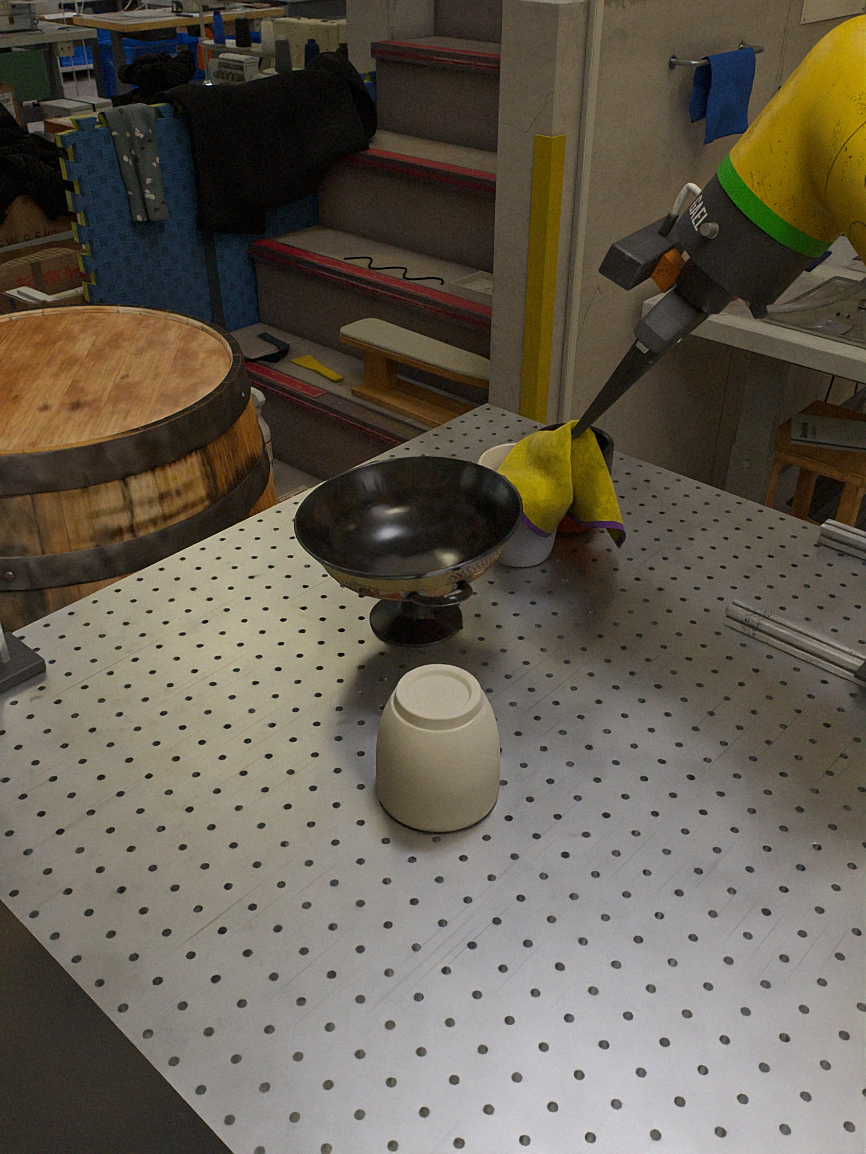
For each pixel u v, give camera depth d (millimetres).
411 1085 592
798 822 758
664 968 656
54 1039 612
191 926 681
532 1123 575
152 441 1363
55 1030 617
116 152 2443
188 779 791
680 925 683
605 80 1816
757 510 1129
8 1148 560
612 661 912
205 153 2569
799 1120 576
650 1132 573
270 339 2823
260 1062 604
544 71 1724
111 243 2524
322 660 911
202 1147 561
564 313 1991
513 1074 599
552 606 980
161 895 702
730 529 1096
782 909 694
